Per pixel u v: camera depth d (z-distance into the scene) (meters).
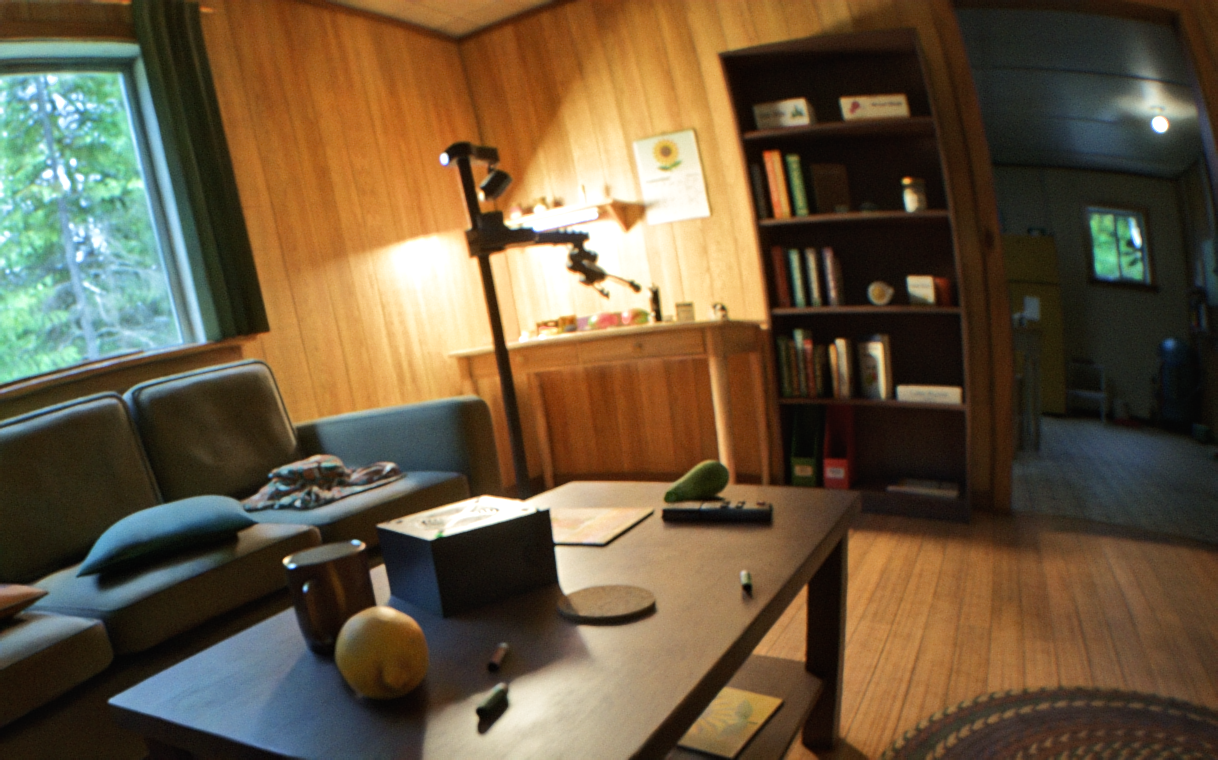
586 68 2.344
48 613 1.326
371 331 2.661
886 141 1.769
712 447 2.972
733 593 0.703
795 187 1.958
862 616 1.619
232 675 0.772
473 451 1.849
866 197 1.950
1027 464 2.905
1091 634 1.293
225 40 1.875
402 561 0.838
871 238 2.028
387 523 0.868
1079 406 4.562
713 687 0.574
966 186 1.681
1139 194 3.069
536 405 3.357
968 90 1.443
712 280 2.576
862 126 1.665
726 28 1.887
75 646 1.200
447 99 2.644
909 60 1.511
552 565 0.818
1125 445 3.271
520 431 2.322
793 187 1.963
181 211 1.914
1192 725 0.904
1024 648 1.312
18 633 1.213
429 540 0.753
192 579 1.343
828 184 1.897
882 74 1.615
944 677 1.288
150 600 1.287
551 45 2.362
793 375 2.357
